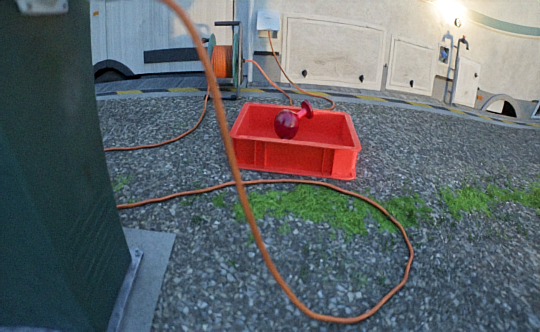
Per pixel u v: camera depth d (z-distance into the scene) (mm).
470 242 699
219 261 669
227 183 925
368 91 1938
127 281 557
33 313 378
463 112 1846
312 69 1937
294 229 778
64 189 345
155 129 1262
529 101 2009
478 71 1876
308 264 675
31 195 263
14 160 238
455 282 583
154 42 1937
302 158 1003
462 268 618
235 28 1932
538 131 1732
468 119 1721
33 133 266
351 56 1898
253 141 998
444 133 1424
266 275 643
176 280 607
